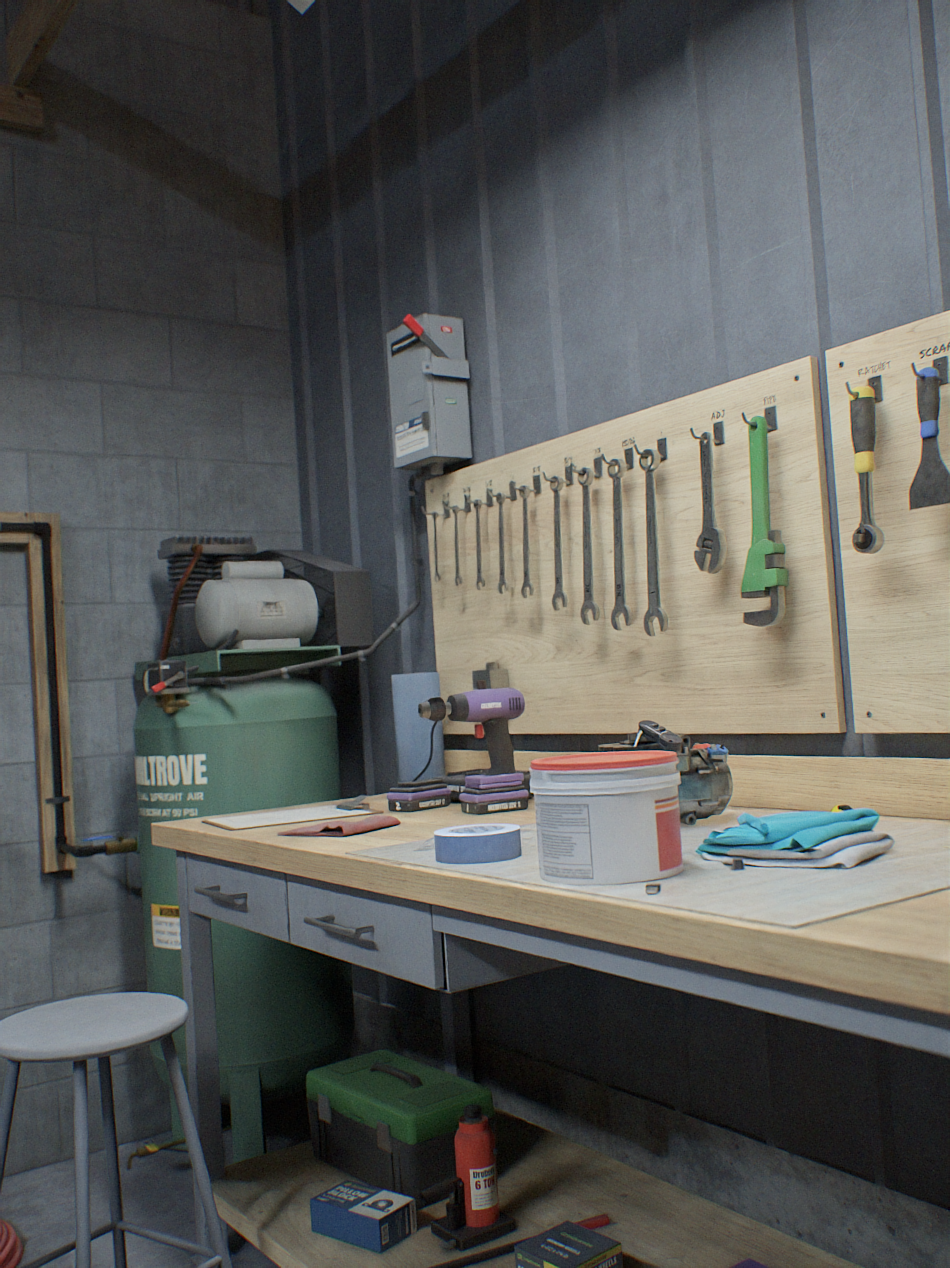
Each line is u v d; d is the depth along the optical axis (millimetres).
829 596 1941
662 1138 2329
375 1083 2423
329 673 3434
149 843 2874
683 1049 2287
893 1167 1910
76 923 3096
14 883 3016
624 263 2353
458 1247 2063
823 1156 2029
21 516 3045
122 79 3334
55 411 3160
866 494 1813
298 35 3478
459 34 2812
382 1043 3213
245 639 2844
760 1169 2125
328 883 1936
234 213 3502
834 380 1917
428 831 2050
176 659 2946
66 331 3193
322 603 3203
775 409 2016
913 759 1821
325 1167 2462
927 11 1799
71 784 3068
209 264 3445
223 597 2794
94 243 3254
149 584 3274
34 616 3046
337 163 3310
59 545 3095
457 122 2829
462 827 1723
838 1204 1986
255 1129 2763
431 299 2920
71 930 3088
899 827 1713
